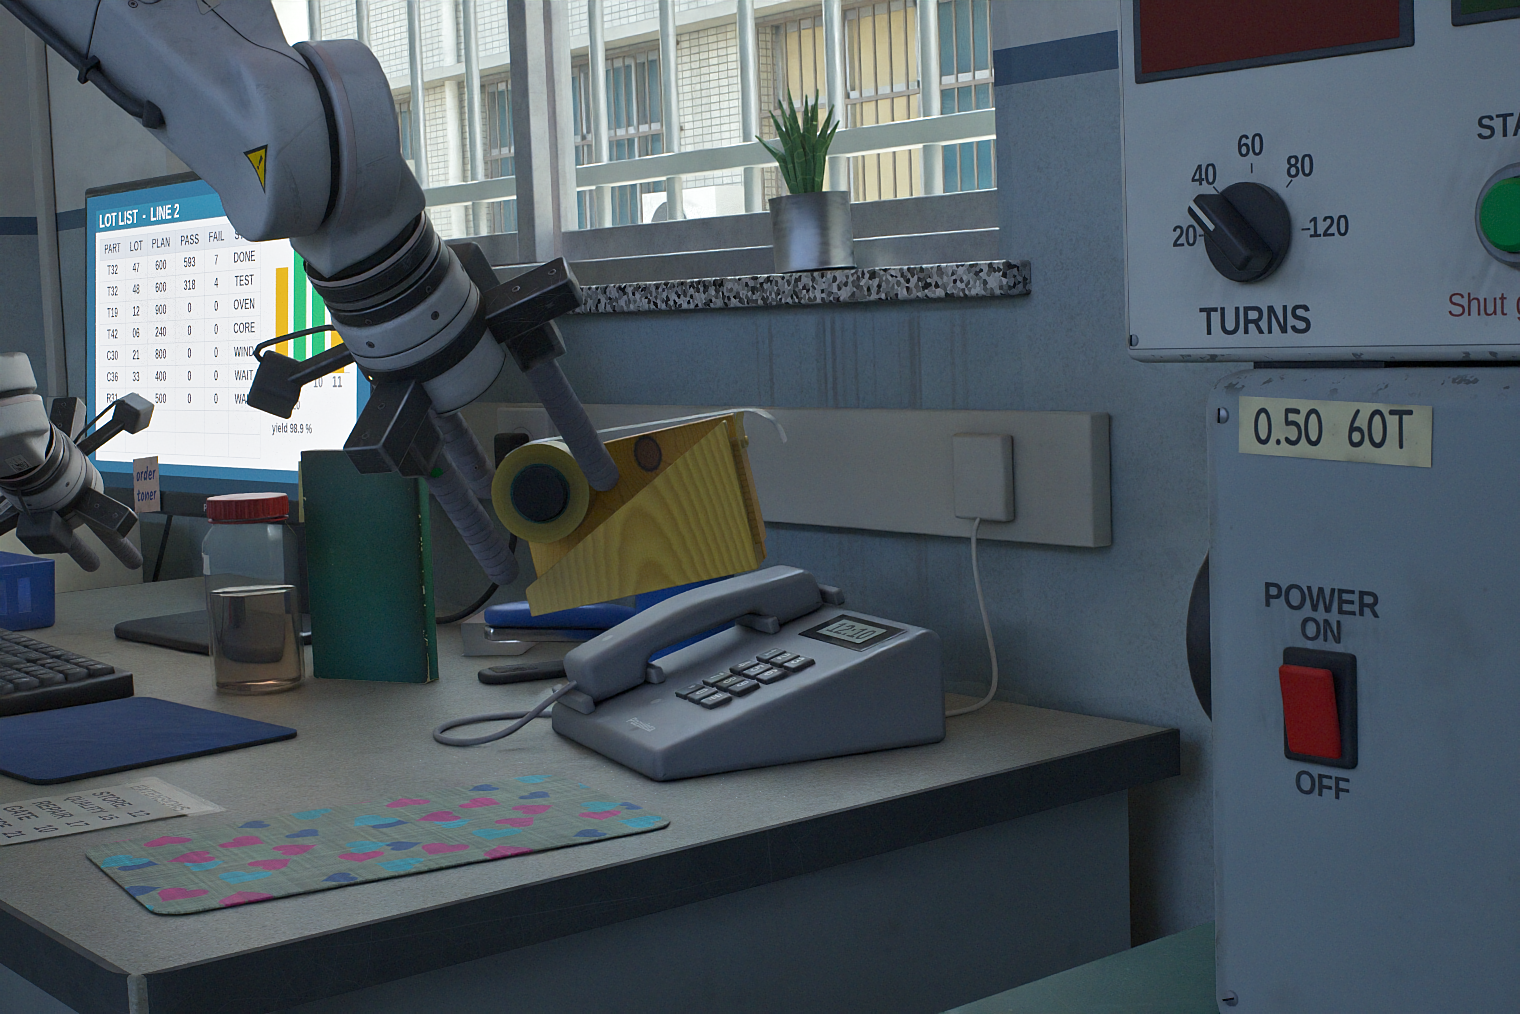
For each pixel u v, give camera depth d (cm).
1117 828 132.2
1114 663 140.7
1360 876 63.8
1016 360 145.3
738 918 112.7
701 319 172.6
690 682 134.6
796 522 162.0
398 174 92.8
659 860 106.6
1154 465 136.5
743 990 113.2
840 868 117.3
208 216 187.4
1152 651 138.0
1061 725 135.2
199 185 188.5
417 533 159.1
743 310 168.2
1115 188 136.9
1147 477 137.0
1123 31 70.0
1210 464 67.1
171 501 193.9
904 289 149.8
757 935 113.6
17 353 155.5
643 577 109.5
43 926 97.5
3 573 196.7
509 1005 103.6
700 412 170.2
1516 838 59.5
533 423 188.0
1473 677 60.1
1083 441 138.2
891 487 153.2
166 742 139.0
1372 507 62.3
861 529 159.5
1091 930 131.1
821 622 139.0
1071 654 143.7
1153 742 131.0
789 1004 115.4
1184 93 68.2
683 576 109.3
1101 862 131.4
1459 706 60.6
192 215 189.6
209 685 163.5
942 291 146.8
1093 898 131.1
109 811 120.4
